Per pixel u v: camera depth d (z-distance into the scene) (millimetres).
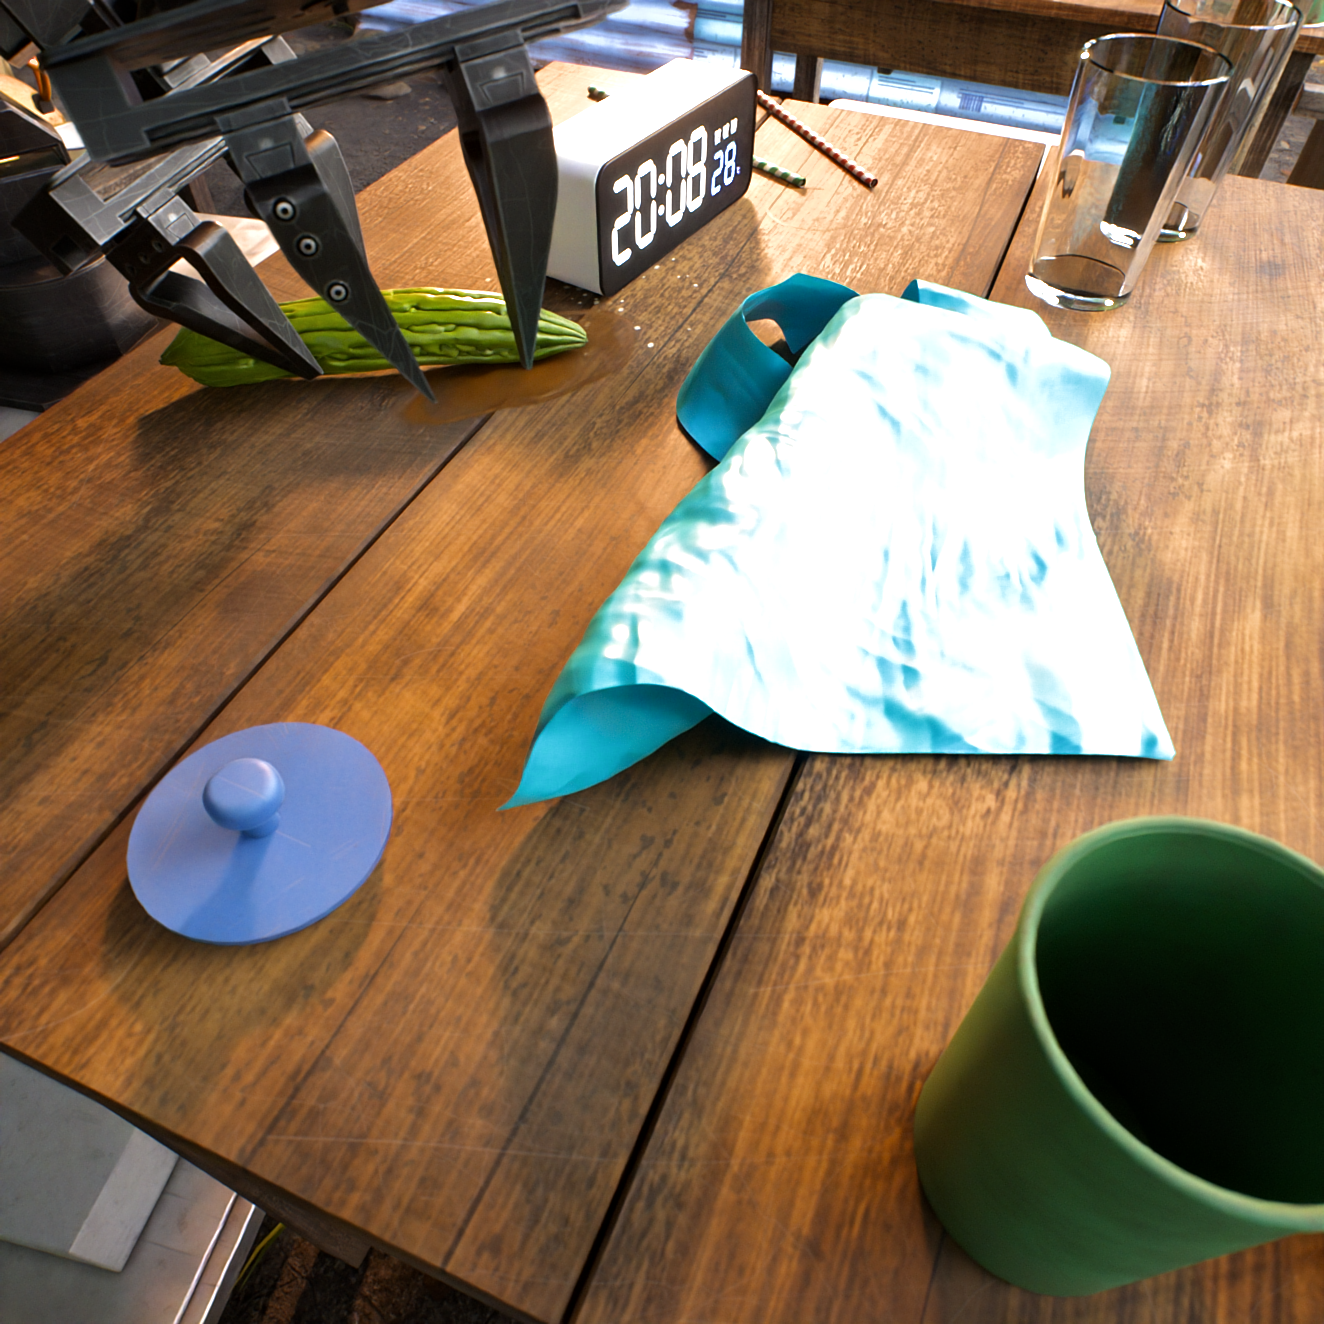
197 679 345
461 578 380
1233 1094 211
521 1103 253
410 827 307
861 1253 232
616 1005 271
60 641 356
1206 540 401
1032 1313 224
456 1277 228
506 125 267
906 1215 237
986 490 397
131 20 353
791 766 326
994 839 307
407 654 354
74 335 765
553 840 305
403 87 3066
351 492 413
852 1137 249
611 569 384
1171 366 486
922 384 391
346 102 3021
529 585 378
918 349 398
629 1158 250
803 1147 247
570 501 411
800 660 332
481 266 541
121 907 288
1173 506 415
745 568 316
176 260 383
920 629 357
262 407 452
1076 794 318
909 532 377
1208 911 198
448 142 652
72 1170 820
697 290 527
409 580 379
